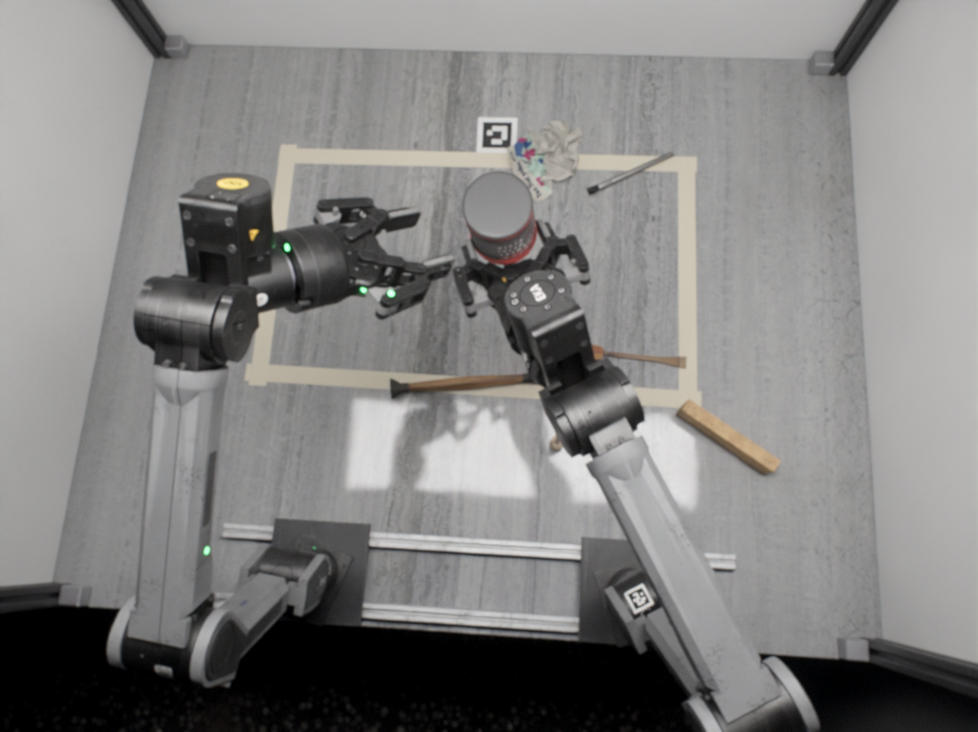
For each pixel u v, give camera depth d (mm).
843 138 1171
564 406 608
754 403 1075
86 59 1076
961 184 858
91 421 1112
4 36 911
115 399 1119
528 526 1047
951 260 870
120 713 1865
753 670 569
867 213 1097
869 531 1025
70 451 1084
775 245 1132
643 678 1831
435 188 1181
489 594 1027
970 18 856
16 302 955
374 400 1101
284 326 1135
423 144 1201
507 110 1209
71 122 1049
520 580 1030
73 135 1055
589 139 1190
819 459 1052
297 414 1101
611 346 1105
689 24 1144
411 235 1163
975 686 742
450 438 1082
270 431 1096
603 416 603
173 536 569
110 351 1138
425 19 1169
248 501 1073
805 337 1096
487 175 748
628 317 1115
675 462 1060
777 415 1070
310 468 1080
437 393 1099
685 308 1114
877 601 1003
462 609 1005
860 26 1085
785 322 1102
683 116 1192
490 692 1839
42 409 1017
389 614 1007
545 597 1023
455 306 1131
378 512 1061
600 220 1155
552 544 1020
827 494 1040
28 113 960
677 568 587
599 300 1123
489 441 1079
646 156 1178
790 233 1136
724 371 1089
